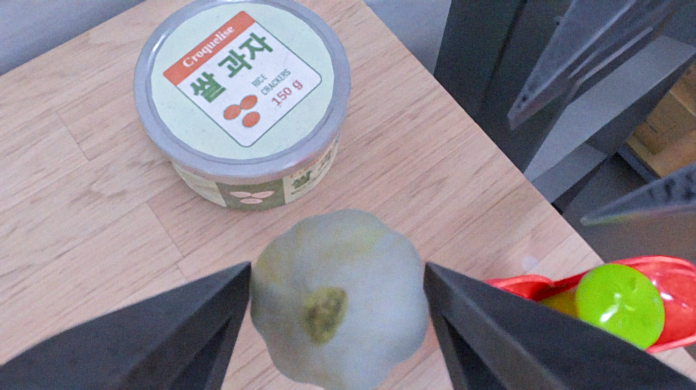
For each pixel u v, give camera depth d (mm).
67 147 307
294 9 272
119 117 316
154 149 310
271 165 241
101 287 280
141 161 307
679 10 682
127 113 317
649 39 750
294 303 121
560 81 127
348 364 121
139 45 334
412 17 677
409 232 302
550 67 122
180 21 266
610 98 667
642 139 1171
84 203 296
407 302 125
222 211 299
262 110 251
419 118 328
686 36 696
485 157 322
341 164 314
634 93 664
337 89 258
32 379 71
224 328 124
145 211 296
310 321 114
